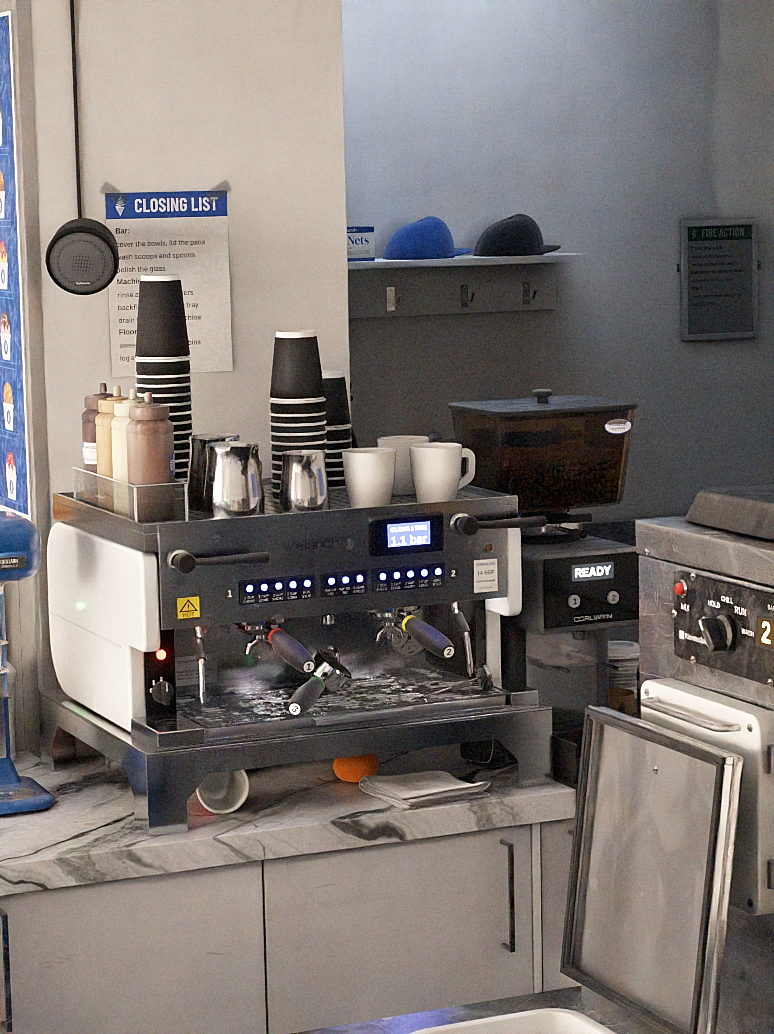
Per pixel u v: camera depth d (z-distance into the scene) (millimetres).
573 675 4216
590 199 6856
